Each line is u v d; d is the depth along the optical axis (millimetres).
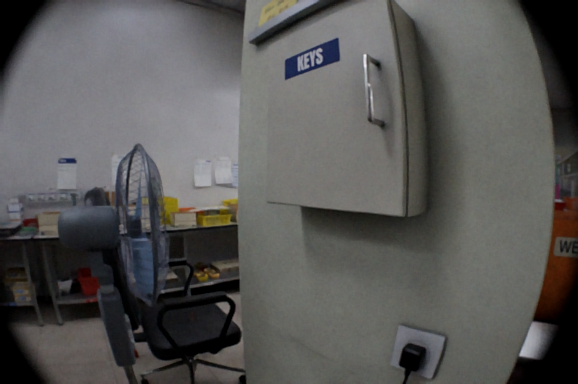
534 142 220
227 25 3046
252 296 690
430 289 338
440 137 326
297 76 419
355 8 320
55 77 1809
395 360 362
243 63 700
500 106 252
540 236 215
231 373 1396
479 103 276
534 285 215
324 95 378
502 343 237
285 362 594
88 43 1982
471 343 275
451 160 316
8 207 1471
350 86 342
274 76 465
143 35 2379
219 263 2846
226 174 3186
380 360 393
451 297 311
